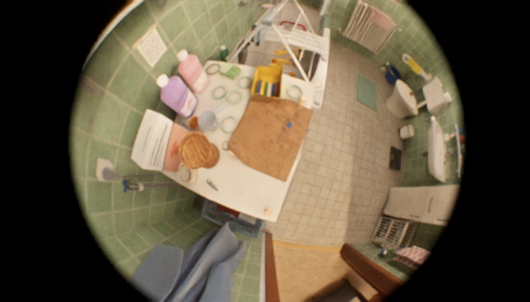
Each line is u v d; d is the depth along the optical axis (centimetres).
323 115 149.3
